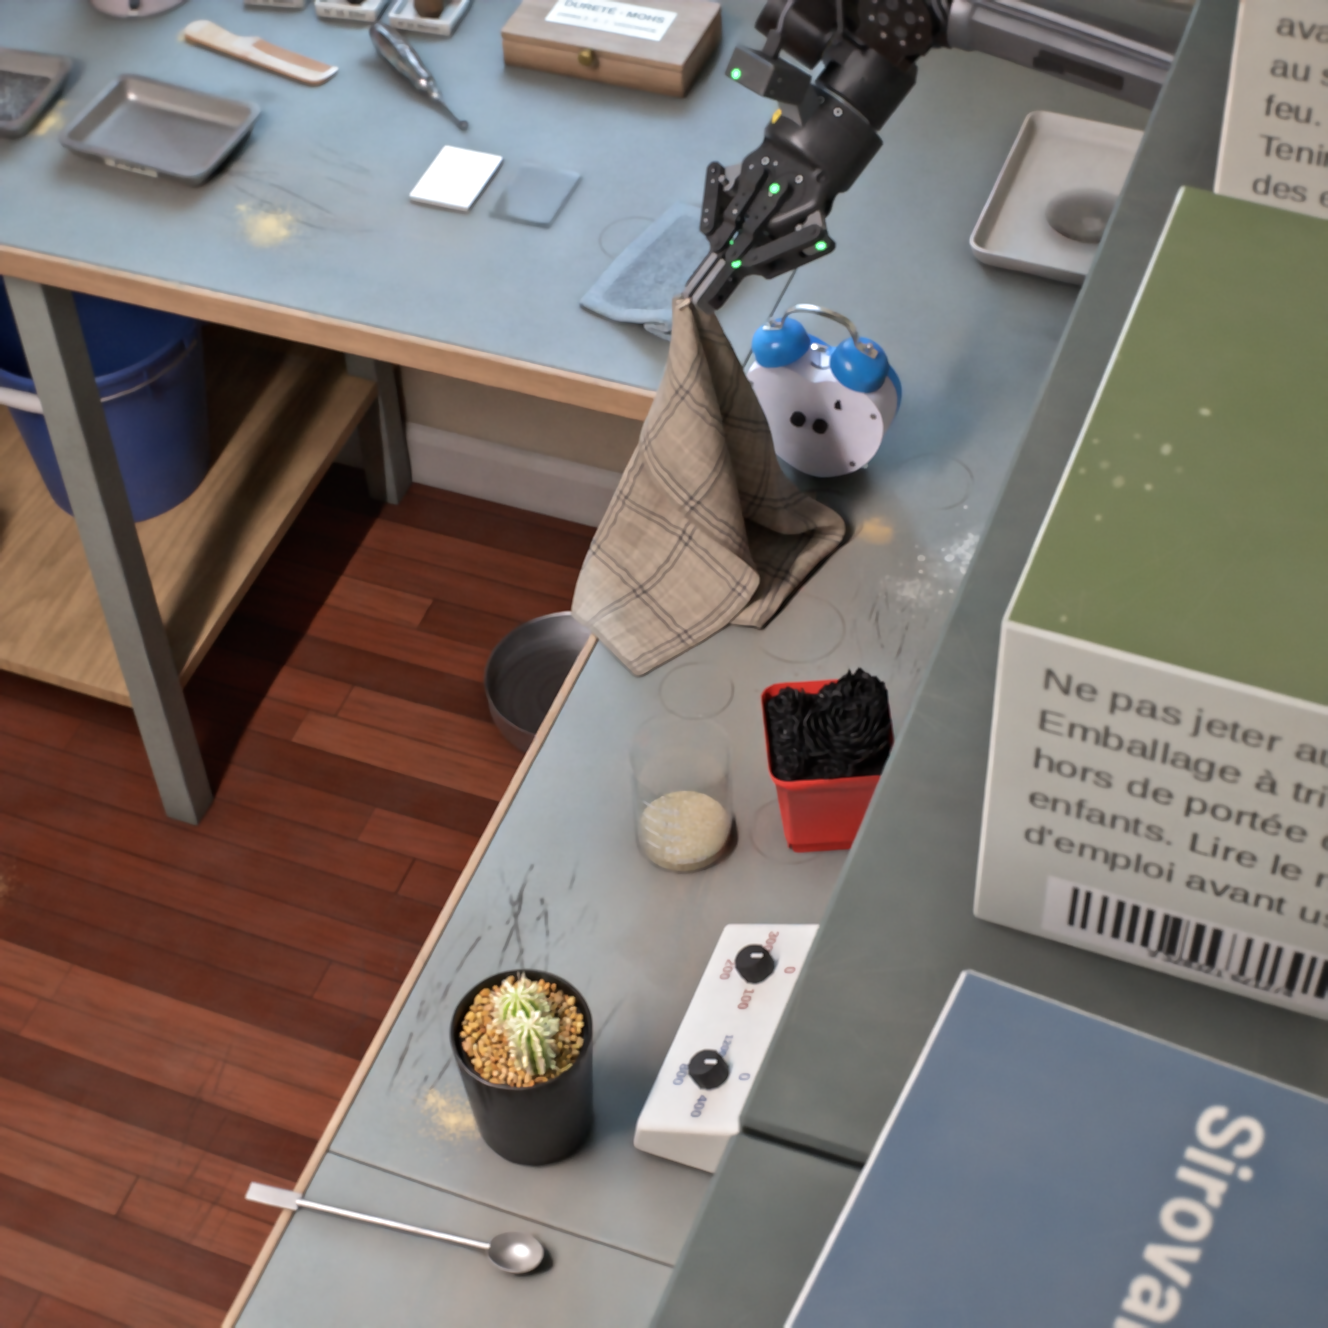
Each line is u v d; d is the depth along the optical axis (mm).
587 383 2062
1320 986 630
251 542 2905
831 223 2186
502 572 3164
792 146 1690
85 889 2856
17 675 3081
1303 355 633
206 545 2905
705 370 1757
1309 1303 491
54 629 2826
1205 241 665
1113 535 593
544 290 2140
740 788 1771
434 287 2149
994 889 653
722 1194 615
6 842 2906
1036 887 646
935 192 2210
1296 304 647
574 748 1801
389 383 3118
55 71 2379
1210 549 589
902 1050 641
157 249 2202
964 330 2085
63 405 2398
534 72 2356
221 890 2848
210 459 3002
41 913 2835
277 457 2999
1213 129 894
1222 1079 527
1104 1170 514
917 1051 640
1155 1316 491
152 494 2904
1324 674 562
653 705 1825
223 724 3014
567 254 2171
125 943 2803
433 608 3127
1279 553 587
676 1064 1569
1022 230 2164
